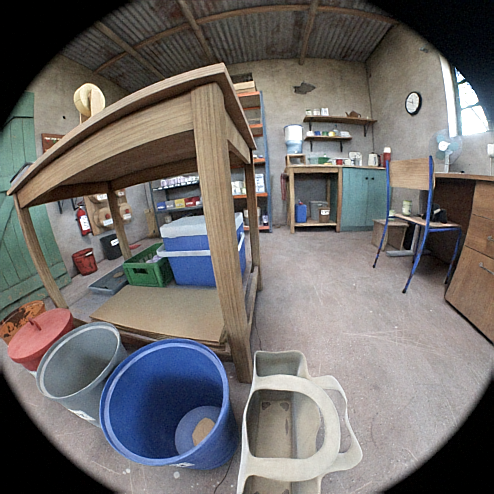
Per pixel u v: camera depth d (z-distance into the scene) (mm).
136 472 216
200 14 894
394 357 498
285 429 361
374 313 751
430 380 355
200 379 386
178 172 881
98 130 270
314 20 981
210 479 235
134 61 1346
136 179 919
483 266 417
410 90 1020
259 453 302
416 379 383
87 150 290
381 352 539
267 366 372
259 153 2355
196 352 338
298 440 201
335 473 218
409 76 941
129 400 251
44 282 525
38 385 166
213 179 285
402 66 957
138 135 273
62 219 1309
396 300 800
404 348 518
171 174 889
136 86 1880
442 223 716
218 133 254
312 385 258
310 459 140
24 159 727
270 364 366
